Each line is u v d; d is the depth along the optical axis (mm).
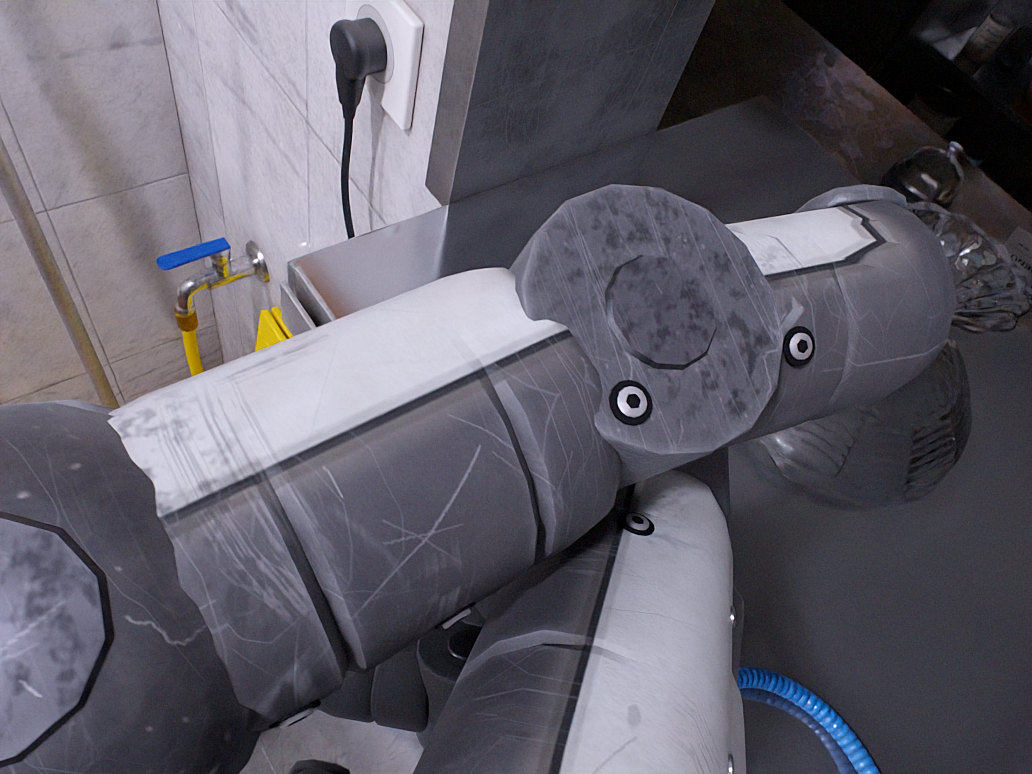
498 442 52
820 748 392
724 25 1077
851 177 667
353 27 498
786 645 418
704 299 62
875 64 2093
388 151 592
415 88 520
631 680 55
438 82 497
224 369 53
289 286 498
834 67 1085
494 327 56
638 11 500
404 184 594
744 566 438
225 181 988
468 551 53
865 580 452
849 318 71
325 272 481
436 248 513
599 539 72
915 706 416
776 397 68
